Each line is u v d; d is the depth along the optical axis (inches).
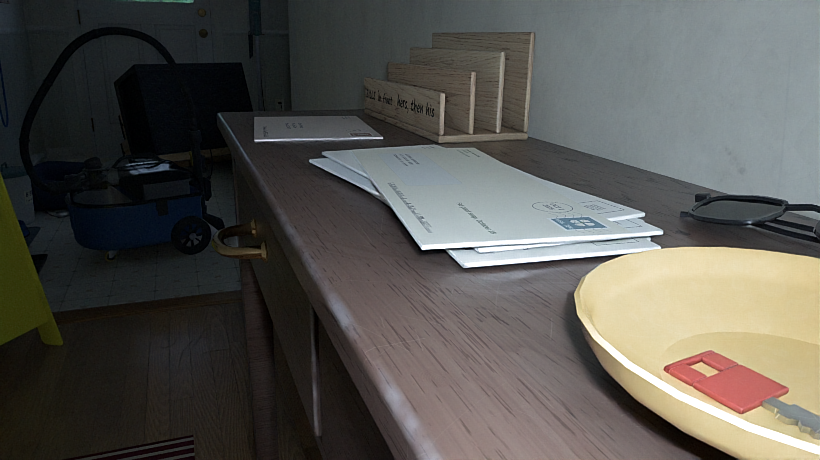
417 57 31.84
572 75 23.57
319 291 10.17
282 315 19.42
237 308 82.21
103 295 85.20
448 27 33.62
